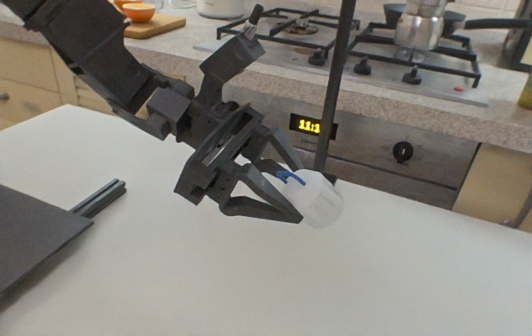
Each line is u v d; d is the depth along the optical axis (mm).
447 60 877
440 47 864
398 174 738
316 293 431
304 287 438
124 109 368
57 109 791
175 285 425
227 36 903
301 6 1188
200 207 549
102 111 981
